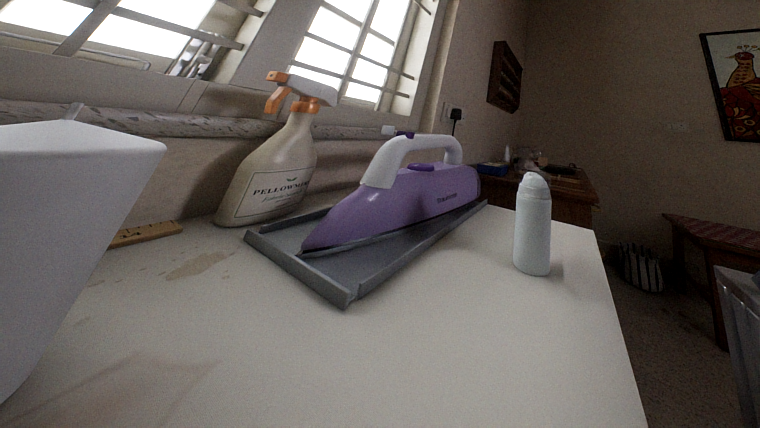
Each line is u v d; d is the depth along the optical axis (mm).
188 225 220
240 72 321
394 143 269
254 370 102
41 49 242
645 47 1687
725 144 1307
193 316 125
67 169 86
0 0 227
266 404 90
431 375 107
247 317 128
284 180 255
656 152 1426
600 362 123
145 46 309
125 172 101
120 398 88
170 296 136
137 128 206
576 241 272
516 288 175
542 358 121
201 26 348
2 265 76
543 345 129
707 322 935
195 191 250
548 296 170
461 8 872
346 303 139
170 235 199
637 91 1600
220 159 268
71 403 85
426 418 91
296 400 93
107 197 97
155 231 196
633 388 112
